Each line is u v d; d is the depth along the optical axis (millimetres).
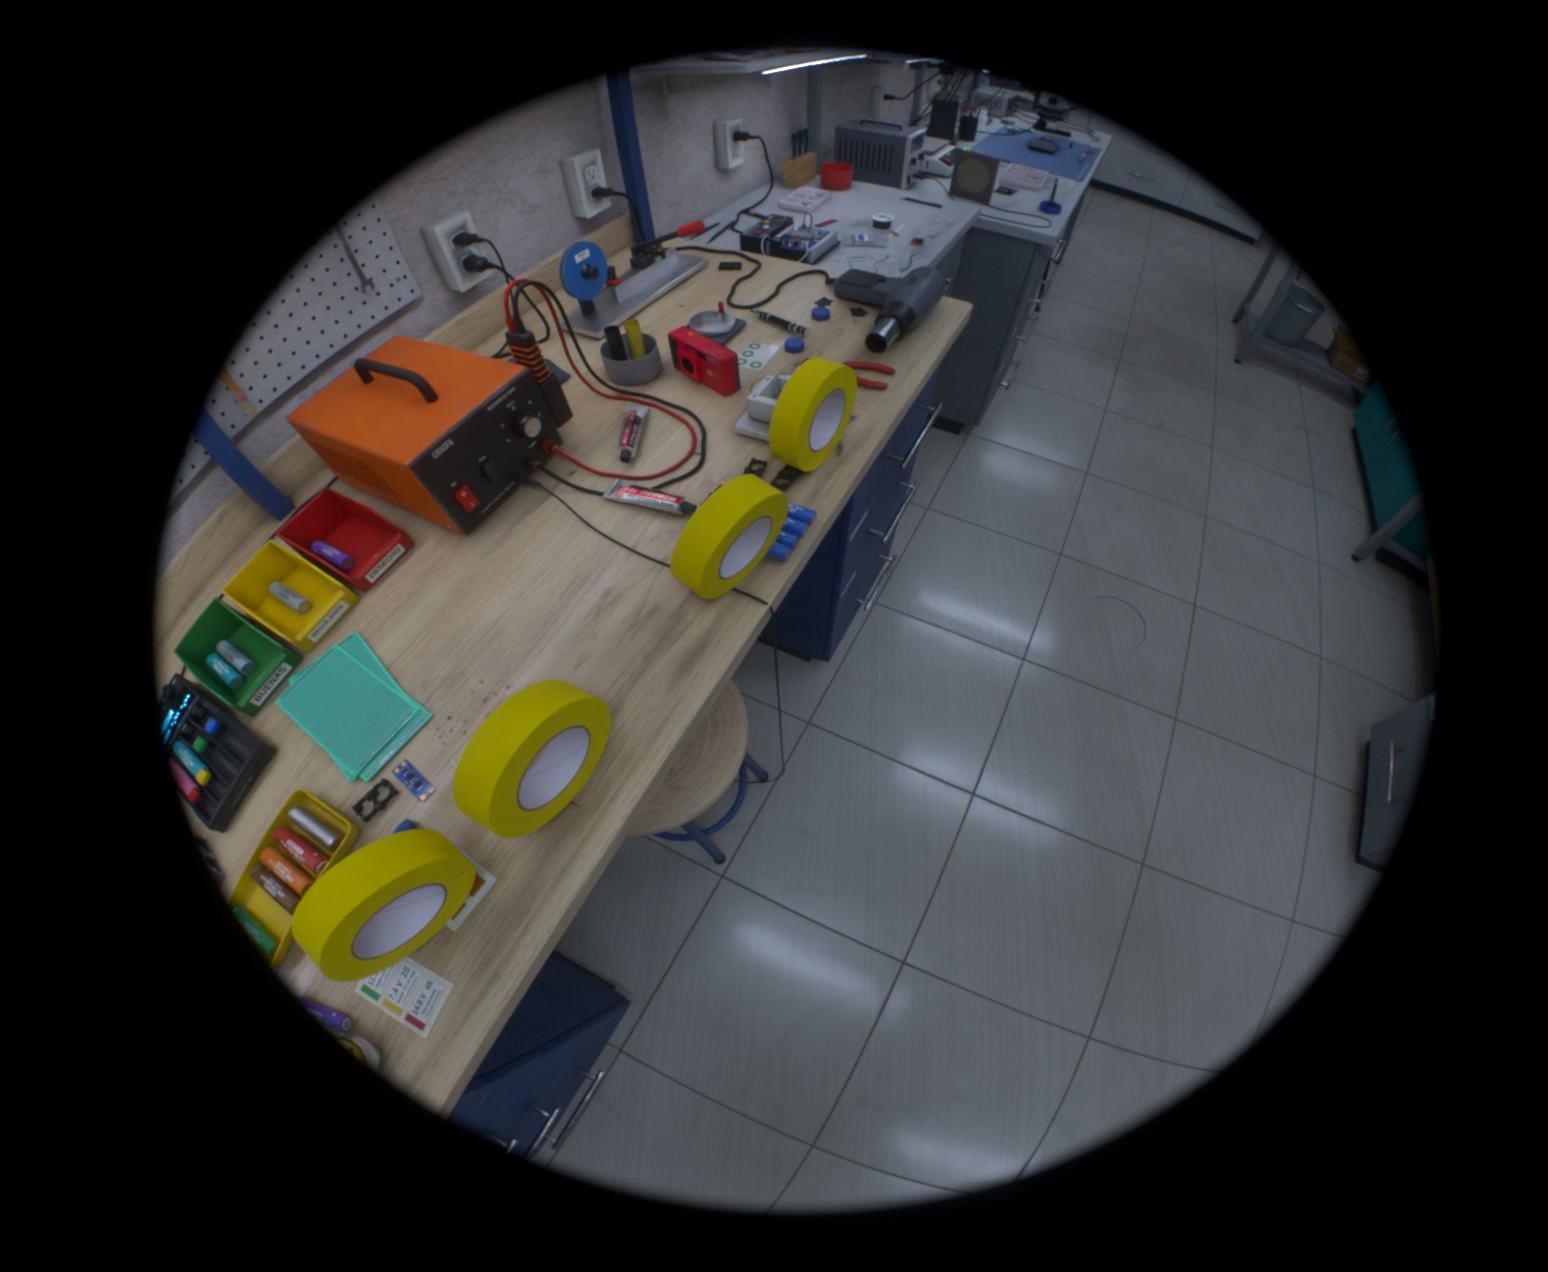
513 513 652
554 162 802
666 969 1153
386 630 568
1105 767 1392
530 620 575
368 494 671
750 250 1076
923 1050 1072
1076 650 1567
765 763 1395
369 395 573
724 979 1145
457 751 502
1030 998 1121
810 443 631
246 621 506
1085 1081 1024
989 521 1810
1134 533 1795
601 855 458
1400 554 1625
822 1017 1107
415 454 520
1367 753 1384
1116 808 1337
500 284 853
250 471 582
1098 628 1605
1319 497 1922
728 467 691
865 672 1526
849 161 1388
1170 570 1719
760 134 1219
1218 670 1535
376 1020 378
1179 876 1247
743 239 1060
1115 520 1823
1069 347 2356
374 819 466
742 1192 911
